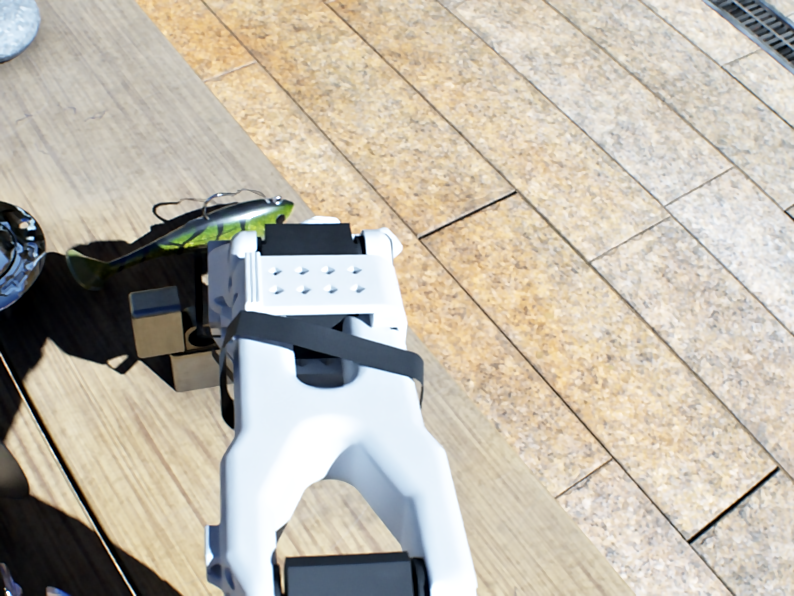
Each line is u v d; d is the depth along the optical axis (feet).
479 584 1.638
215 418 1.775
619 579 1.668
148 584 1.571
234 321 0.943
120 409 1.762
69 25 2.396
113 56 2.337
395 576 0.745
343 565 0.744
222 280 1.141
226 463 0.835
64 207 2.033
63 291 1.903
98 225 2.013
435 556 0.767
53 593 1.364
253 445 0.850
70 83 2.265
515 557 1.674
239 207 1.937
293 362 0.959
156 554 1.604
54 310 1.874
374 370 0.943
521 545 1.689
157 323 1.613
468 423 1.827
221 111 2.254
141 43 2.376
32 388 1.765
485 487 1.751
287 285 0.994
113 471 1.686
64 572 1.563
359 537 1.667
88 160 2.120
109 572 1.574
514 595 1.631
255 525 0.778
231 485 0.812
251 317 0.937
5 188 2.047
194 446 1.736
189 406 1.783
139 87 2.278
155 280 1.945
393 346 0.964
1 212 1.861
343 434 0.886
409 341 1.924
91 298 1.901
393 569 0.747
